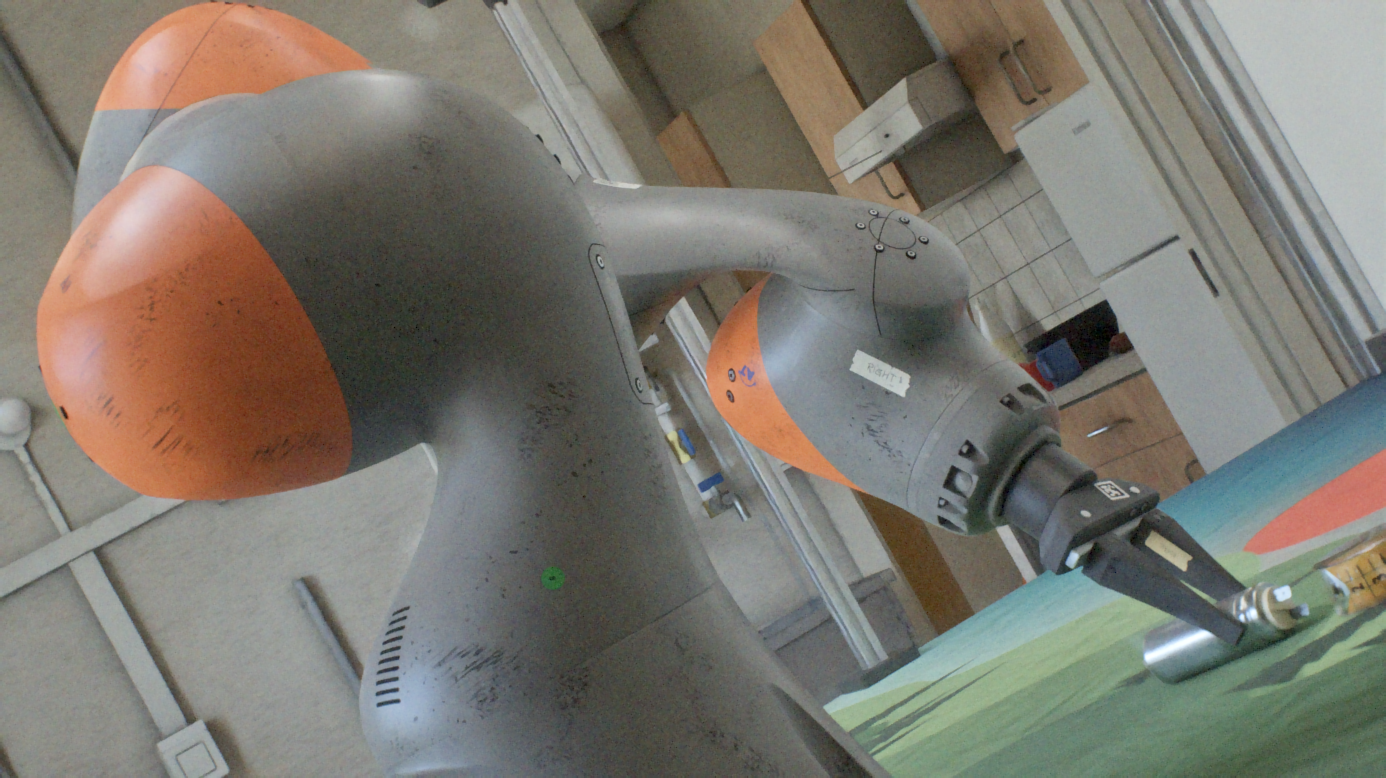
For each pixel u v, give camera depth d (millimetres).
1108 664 1733
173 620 4462
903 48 7255
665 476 1200
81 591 4428
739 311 1590
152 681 4408
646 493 1181
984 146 7266
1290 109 2607
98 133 1580
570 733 1133
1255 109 2632
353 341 1151
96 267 1160
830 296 1524
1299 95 2584
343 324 1147
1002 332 7618
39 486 4432
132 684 4421
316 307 1143
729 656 1172
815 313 1536
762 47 7504
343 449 1179
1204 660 1493
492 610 1146
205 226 1146
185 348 1137
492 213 1172
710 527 4776
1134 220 5715
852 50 7208
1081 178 5815
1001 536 7007
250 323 1138
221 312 1136
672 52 8792
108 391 1148
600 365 1183
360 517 4592
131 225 1162
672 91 8929
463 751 1144
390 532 4602
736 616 1200
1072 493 1515
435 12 4826
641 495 1178
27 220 4530
